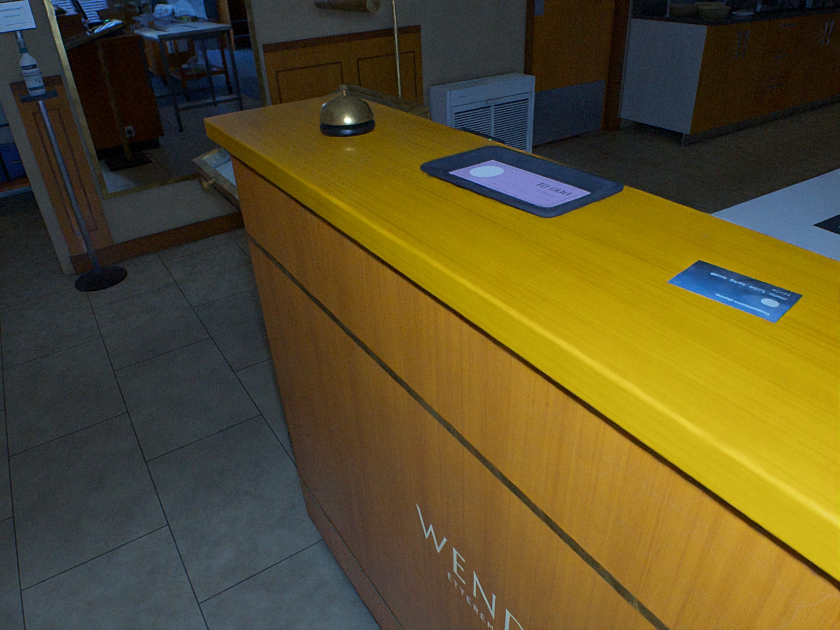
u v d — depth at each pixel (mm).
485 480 632
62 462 1898
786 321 415
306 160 780
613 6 4435
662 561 432
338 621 1413
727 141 4605
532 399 508
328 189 681
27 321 2679
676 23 4220
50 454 1931
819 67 5092
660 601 448
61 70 2662
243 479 1816
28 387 2250
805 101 5195
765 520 305
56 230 2941
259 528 1656
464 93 3729
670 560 424
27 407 2146
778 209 1257
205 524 1673
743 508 315
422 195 652
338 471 1145
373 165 749
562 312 437
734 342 396
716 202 3542
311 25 3219
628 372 374
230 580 1517
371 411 867
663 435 350
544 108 4487
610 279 476
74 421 2071
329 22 3266
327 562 1555
